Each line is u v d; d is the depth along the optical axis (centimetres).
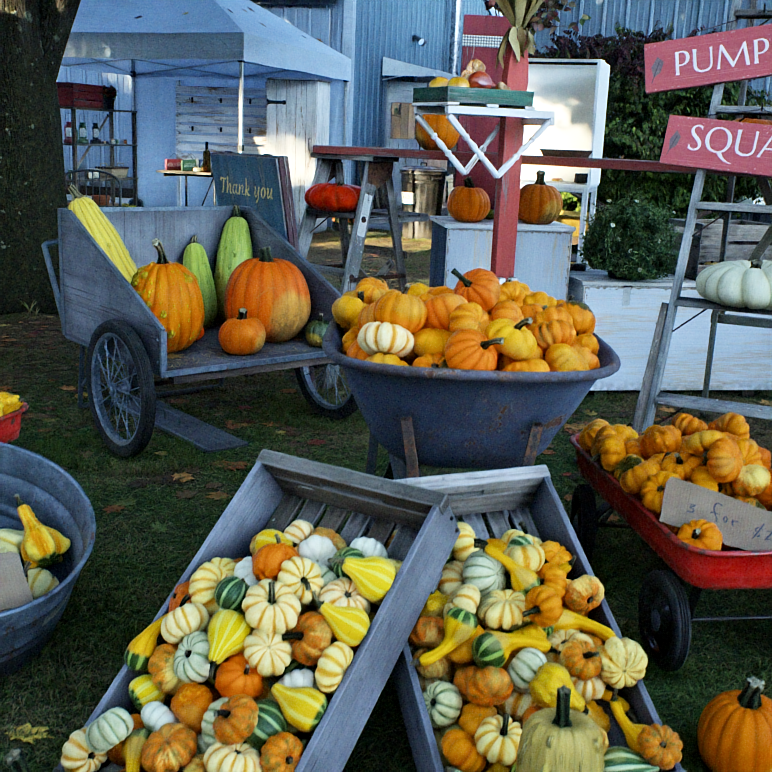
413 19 1822.6
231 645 166.9
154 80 1293.5
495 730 165.9
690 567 215.2
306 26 1533.2
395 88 1705.6
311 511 204.3
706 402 342.0
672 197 1001.8
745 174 362.1
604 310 467.2
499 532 217.4
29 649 215.9
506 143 402.1
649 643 234.4
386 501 190.7
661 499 229.0
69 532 233.6
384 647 171.9
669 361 478.8
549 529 214.5
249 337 370.1
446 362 211.9
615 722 187.8
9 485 239.3
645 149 935.8
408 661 178.9
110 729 160.8
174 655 171.2
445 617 177.6
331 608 166.8
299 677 165.8
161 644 184.5
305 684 165.8
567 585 195.8
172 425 401.3
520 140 404.8
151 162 1319.4
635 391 483.2
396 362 216.9
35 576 225.0
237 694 165.0
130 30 971.8
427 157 449.1
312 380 451.6
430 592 183.9
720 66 348.1
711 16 1293.2
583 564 199.7
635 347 474.2
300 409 430.8
